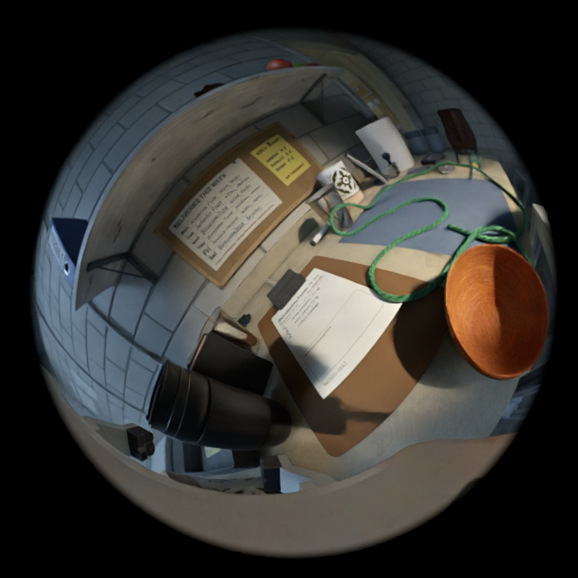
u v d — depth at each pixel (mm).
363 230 299
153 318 395
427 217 184
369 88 474
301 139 376
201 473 97
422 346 110
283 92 189
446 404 60
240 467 98
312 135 378
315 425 131
